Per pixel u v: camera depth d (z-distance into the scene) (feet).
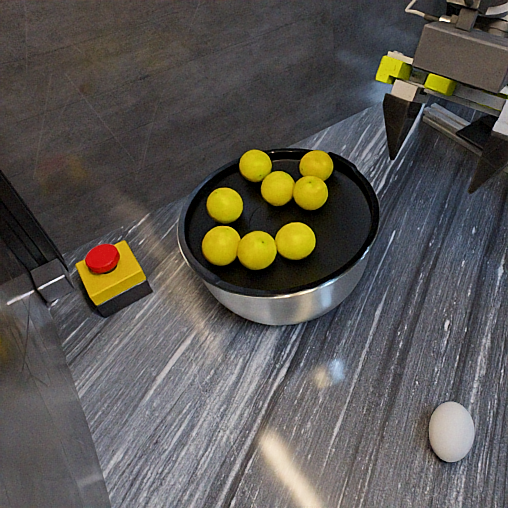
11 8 1.770
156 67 2.193
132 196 2.502
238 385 1.907
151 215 2.613
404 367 1.917
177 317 2.145
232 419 1.817
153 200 2.594
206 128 2.536
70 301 2.245
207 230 1.977
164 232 2.517
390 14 2.870
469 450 1.698
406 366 1.920
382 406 1.816
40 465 1.248
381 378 1.891
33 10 1.808
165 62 2.205
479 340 1.982
